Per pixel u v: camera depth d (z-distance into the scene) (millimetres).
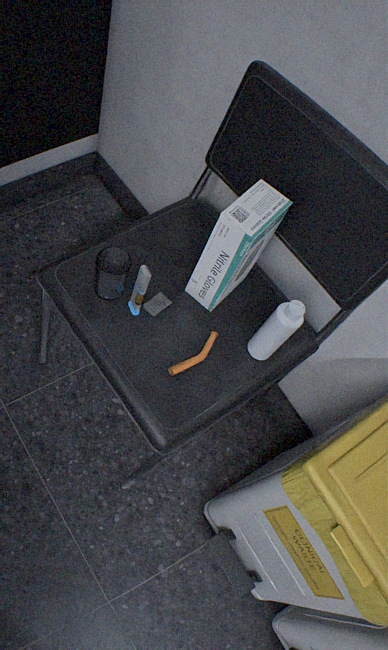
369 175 650
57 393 1375
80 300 938
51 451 1302
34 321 1475
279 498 790
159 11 1016
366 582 595
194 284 909
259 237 734
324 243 774
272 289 949
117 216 1653
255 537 954
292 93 709
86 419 1341
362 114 695
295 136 736
